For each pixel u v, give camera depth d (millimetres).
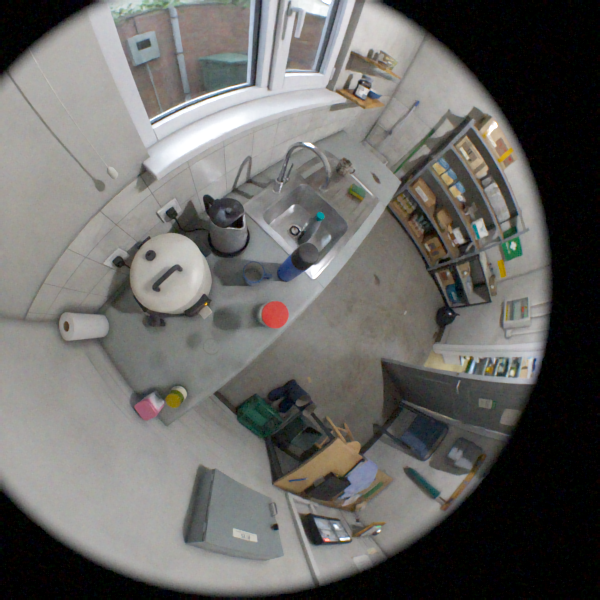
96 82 115
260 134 582
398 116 917
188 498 315
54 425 209
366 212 827
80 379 436
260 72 334
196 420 851
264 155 737
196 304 599
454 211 1046
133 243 609
